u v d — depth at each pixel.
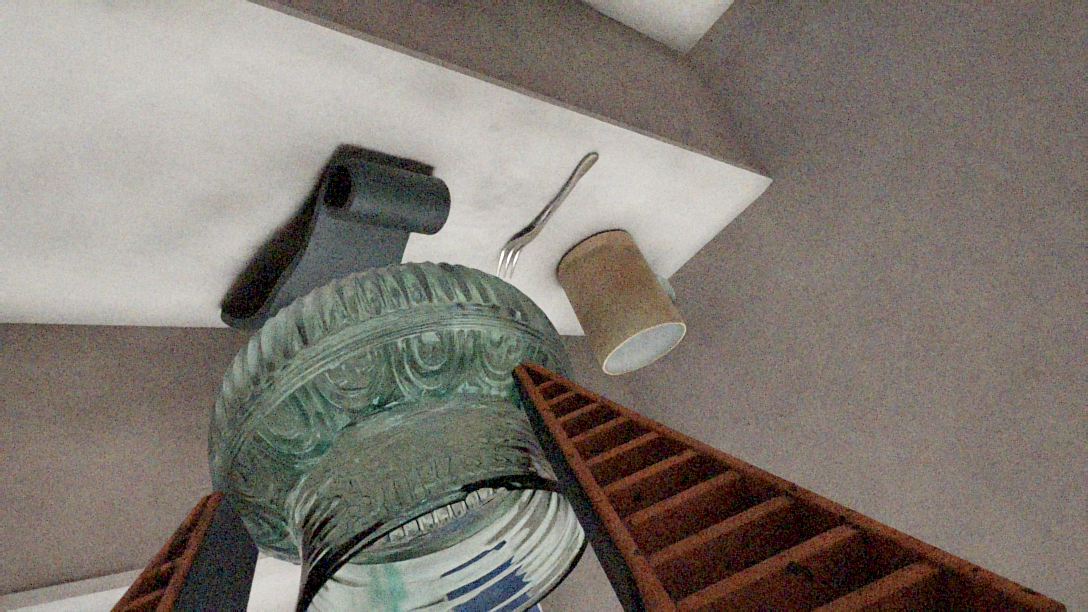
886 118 0.663
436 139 0.482
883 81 0.666
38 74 0.341
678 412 0.807
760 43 0.749
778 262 0.731
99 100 0.364
